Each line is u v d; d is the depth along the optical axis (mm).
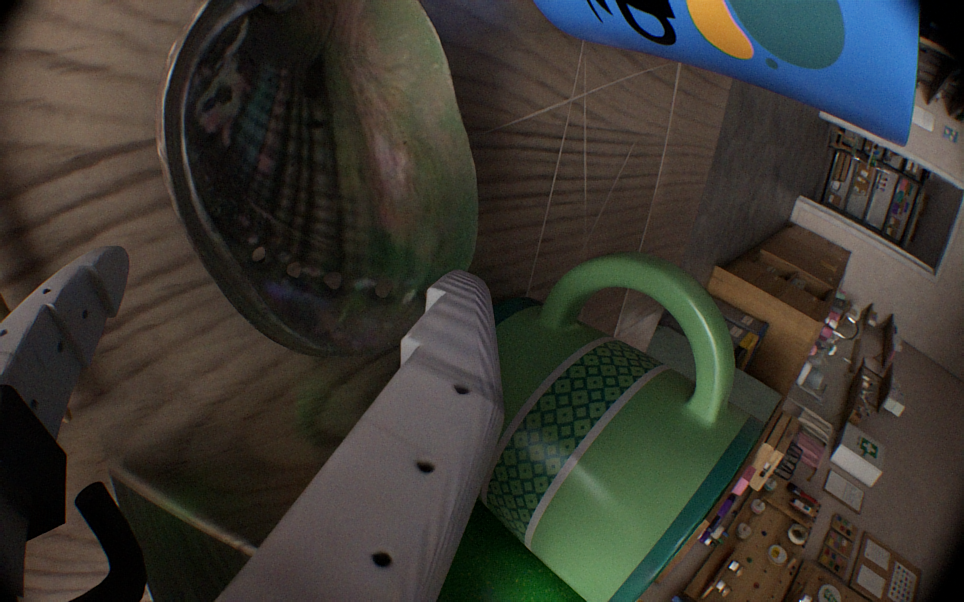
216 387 124
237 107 90
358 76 105
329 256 123
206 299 111
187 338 112
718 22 84
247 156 99
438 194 133
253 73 89
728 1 76
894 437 2543
